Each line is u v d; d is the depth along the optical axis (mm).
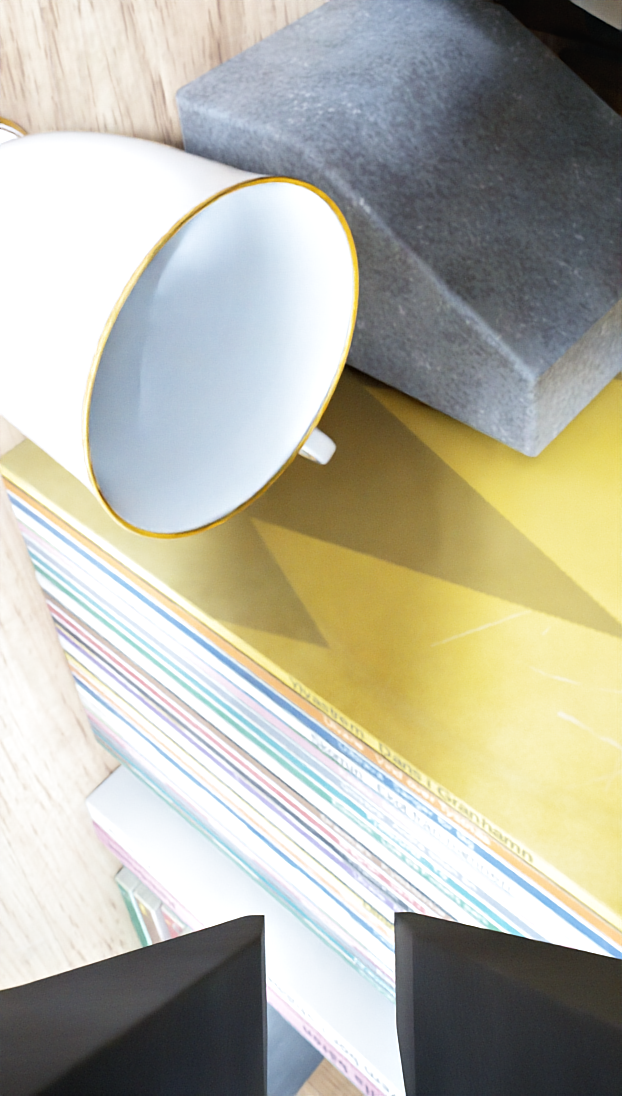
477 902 286
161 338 313
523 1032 63
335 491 334
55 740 441
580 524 316
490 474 333
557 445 339
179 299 312
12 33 302
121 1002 60
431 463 339
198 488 282
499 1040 67
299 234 276
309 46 365
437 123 341
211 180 240
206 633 314
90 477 236
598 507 320
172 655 343
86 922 512
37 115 318
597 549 309
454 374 331
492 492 328
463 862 279
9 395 253
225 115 340
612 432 340
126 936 544
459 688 283
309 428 290
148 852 451
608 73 494
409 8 377
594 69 498
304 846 354
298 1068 639
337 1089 798
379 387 365
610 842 251
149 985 65
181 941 84
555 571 306
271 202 270
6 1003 60
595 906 244
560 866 248
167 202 234
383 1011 400
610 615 294
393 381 353
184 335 310
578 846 251
